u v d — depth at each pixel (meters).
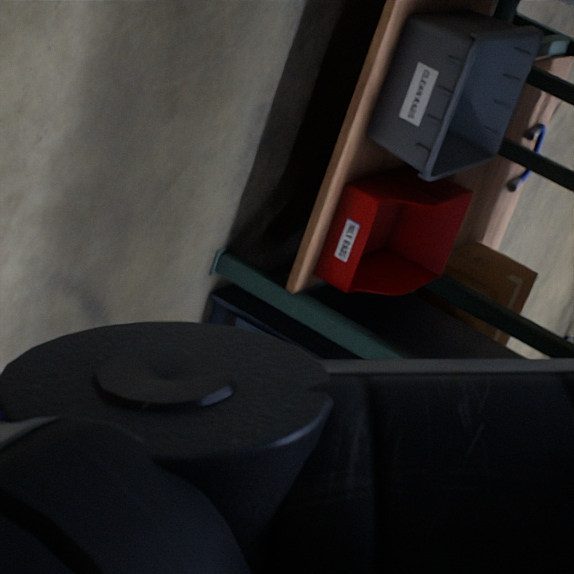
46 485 0.077
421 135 2.789
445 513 0.087
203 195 2.844
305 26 2.862
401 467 0.088
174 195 2.742
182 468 0.082
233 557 0.082
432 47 2.739
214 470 0.083
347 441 0.089
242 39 2.671
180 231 2.835
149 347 0.098
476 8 3.053
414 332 3.240
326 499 0.087
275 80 2.866
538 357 6.246
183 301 2.997
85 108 2.339
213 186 2.862
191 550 0.079
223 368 0.094
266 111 2.899
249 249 3.151
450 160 2.947
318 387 0.092
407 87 2.788
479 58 3.056
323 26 2.930
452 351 3.212
